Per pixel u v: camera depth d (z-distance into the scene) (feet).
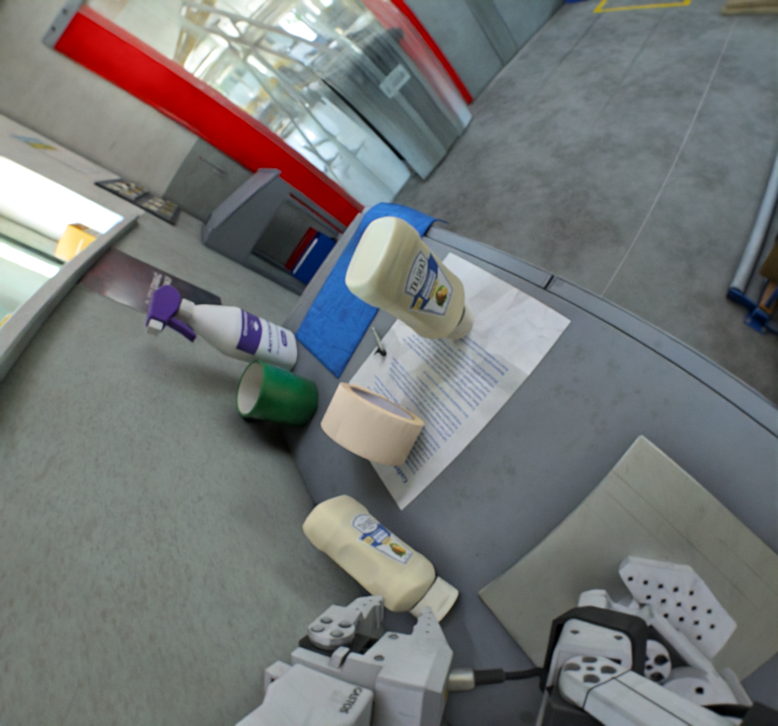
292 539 1.008
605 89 4.356
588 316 0.789
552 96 5.269
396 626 0.822
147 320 1.112
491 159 5.913
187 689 0.375
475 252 1.149
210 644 0.506
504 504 0.780
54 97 2.640
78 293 1.214
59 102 2.745
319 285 1.800
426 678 0.258
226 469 1.099
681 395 0.564
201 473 0.993
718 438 0.472
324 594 0.864
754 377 2.116
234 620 0.606
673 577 0.383
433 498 0.926
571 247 4.220
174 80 3.715
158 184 4.707
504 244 5.074
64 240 1.732
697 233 2.900
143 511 0.702
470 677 0.296
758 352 2.129
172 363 1.408
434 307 0.874
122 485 0.714
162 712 0.300
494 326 0.985
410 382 1.137
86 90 2.927
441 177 6.791
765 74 2.010
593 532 0.566
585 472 0.671
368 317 1.400
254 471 1.199
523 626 0.568
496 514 0.783
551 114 5.158
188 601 0.572
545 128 5.170
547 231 4.576
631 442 0.618
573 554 0.575
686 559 0.404
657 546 0.458
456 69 6.257
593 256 3.943
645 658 0.248
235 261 4.431
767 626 0.226
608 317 0.758
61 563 0.408
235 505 0.978
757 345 2.151
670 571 0.392
